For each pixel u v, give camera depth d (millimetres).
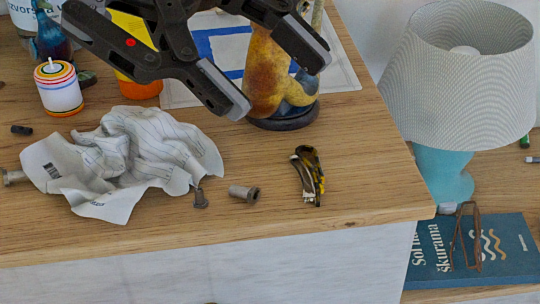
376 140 744
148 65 379
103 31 380
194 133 728
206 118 777
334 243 705
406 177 702
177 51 386
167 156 713
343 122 767
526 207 1123
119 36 381
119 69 397
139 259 680
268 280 737
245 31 904
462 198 1108
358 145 739
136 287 714
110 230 658
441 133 933
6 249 643
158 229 658
